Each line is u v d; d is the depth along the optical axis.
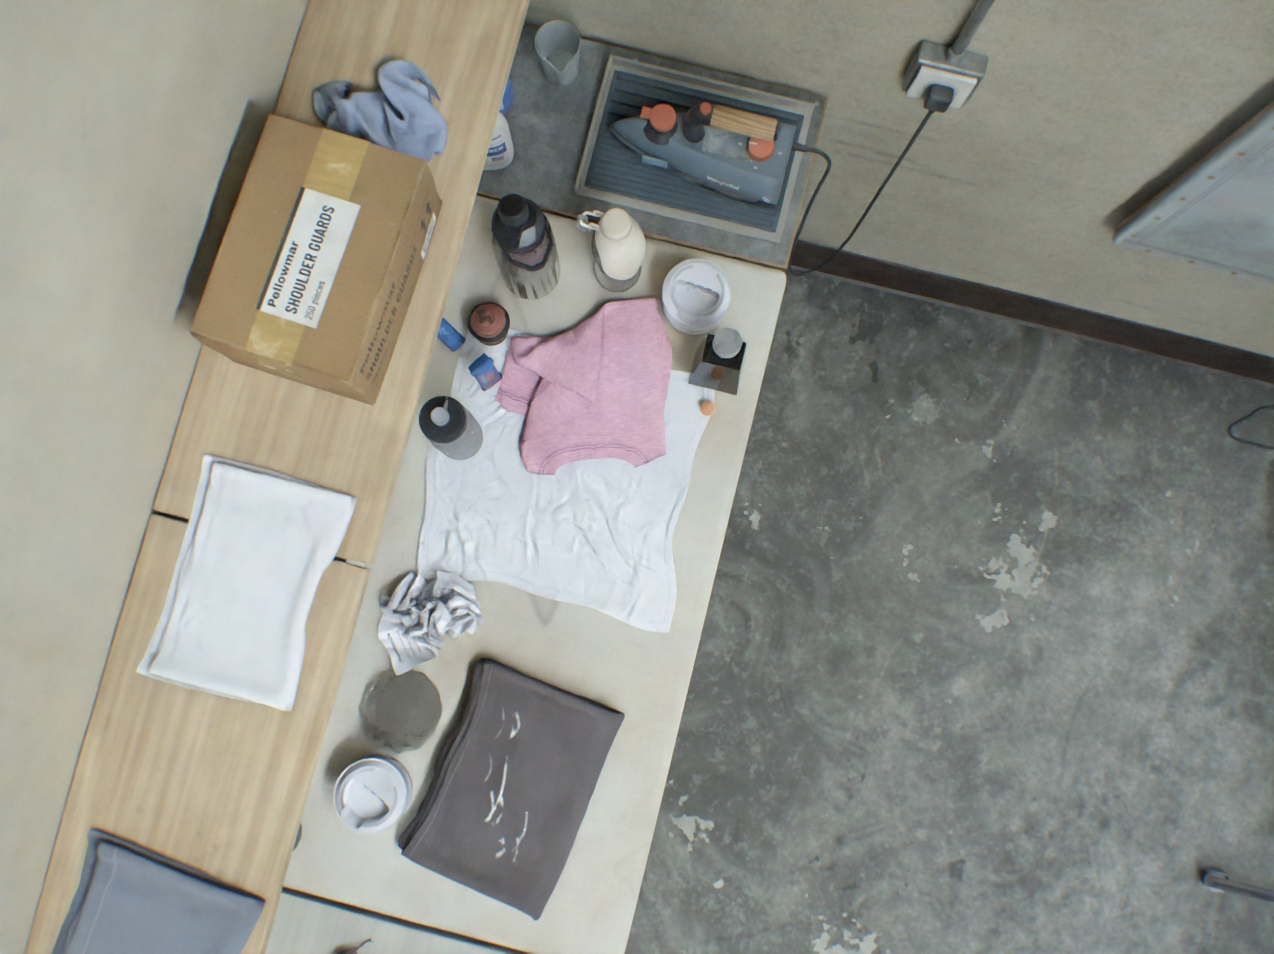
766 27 1.706
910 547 2.607
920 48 1.630
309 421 1.208
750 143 1.729
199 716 1.170
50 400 0.952
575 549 1.729
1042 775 2.542
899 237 2.375
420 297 1.225
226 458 1.203
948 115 1.827
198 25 1.040
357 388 1.136
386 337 1.163
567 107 1.833
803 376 2.658
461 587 1.689
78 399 0.997
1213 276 2.164
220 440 1.206
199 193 1.129
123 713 1.170
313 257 1.106
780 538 2.611
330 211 1.112
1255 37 1.419
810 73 1.807
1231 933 2.496
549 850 1.640
